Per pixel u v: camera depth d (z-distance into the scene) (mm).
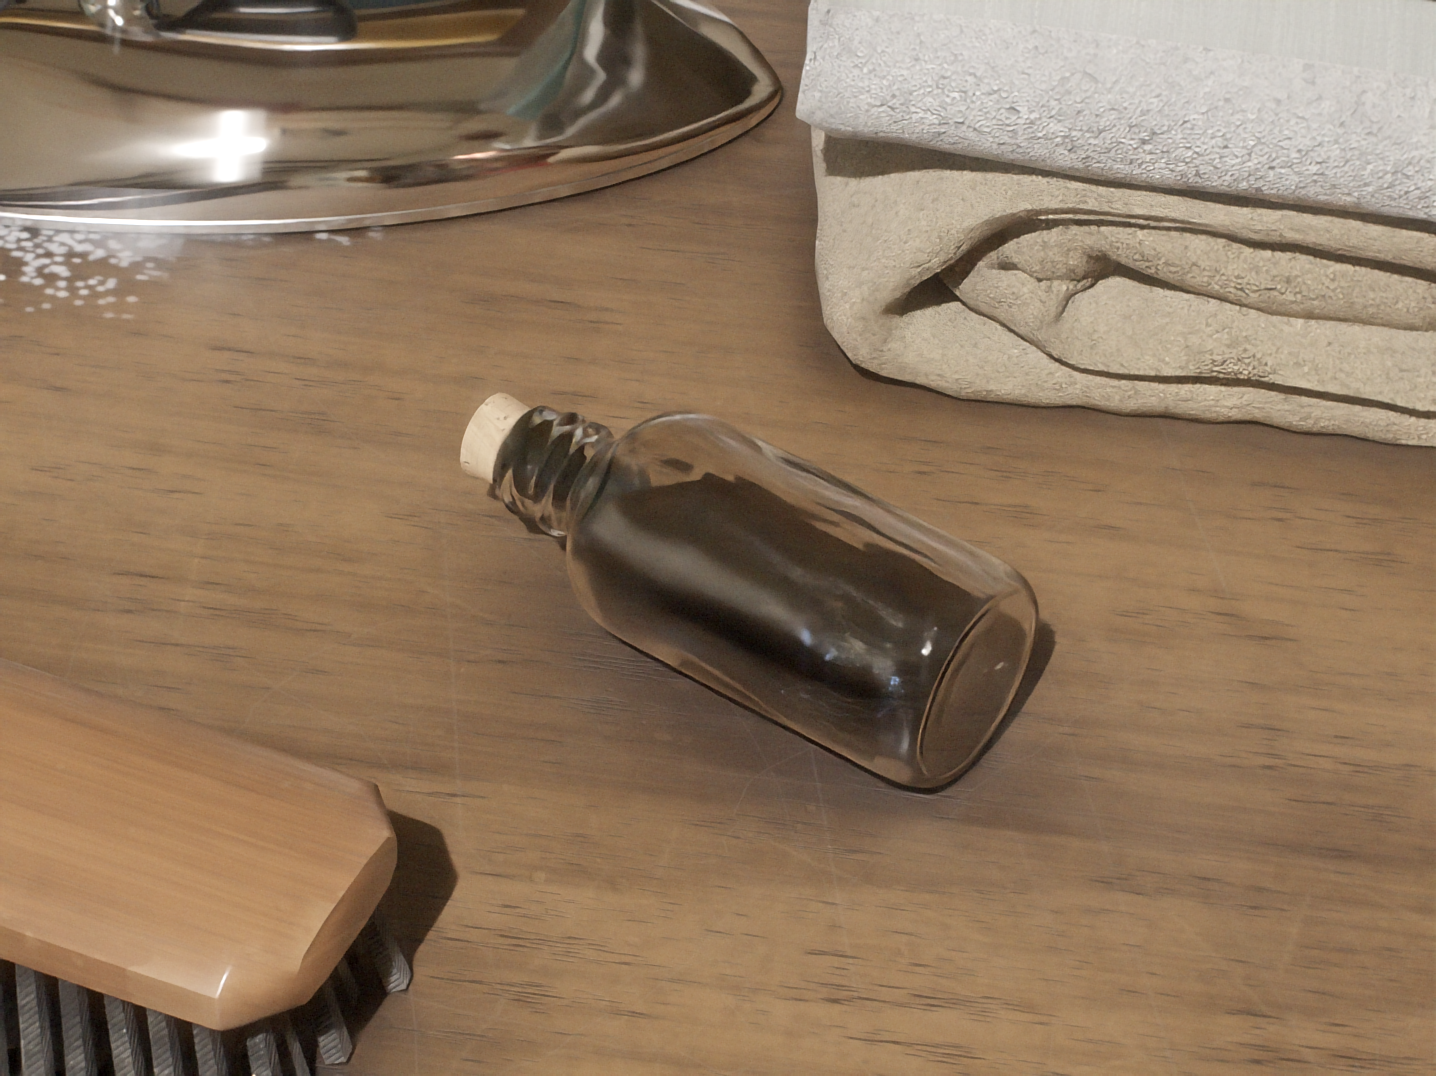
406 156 660
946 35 592
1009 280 626
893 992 523
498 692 569
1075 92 589
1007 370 630
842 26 597
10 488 603
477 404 627
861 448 622
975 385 630
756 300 655
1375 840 552
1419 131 586
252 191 656
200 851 482
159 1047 481
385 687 569
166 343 636
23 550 590
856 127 604
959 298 640
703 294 655
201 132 654
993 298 627
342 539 596
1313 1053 517
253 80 657
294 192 657
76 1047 486
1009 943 532
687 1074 509
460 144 662
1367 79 586
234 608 582
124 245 659
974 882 541
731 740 563
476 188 666
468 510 604
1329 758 566
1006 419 631
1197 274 615
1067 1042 517
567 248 665
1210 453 626
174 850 482
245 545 594
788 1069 510
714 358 640
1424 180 589
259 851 483
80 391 624
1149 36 588
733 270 662
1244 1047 518
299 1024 505
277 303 647
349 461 613
